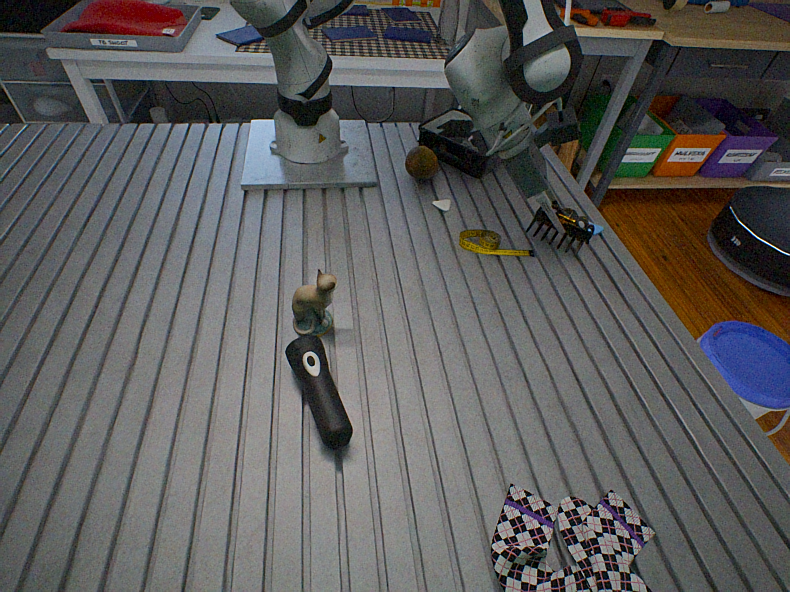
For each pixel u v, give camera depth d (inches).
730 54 66.87
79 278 28.59
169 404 23.02
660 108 95.11
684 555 19.88
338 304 28.66
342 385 24.56
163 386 23.70
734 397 25.97
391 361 25.91
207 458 21.71
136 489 20.07
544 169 31.17
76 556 18.14
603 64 95.07
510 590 18.37
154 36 55.23
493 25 71.22
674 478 22.31
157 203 34.46
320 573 18.36
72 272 28.85
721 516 21.19
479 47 25.60
